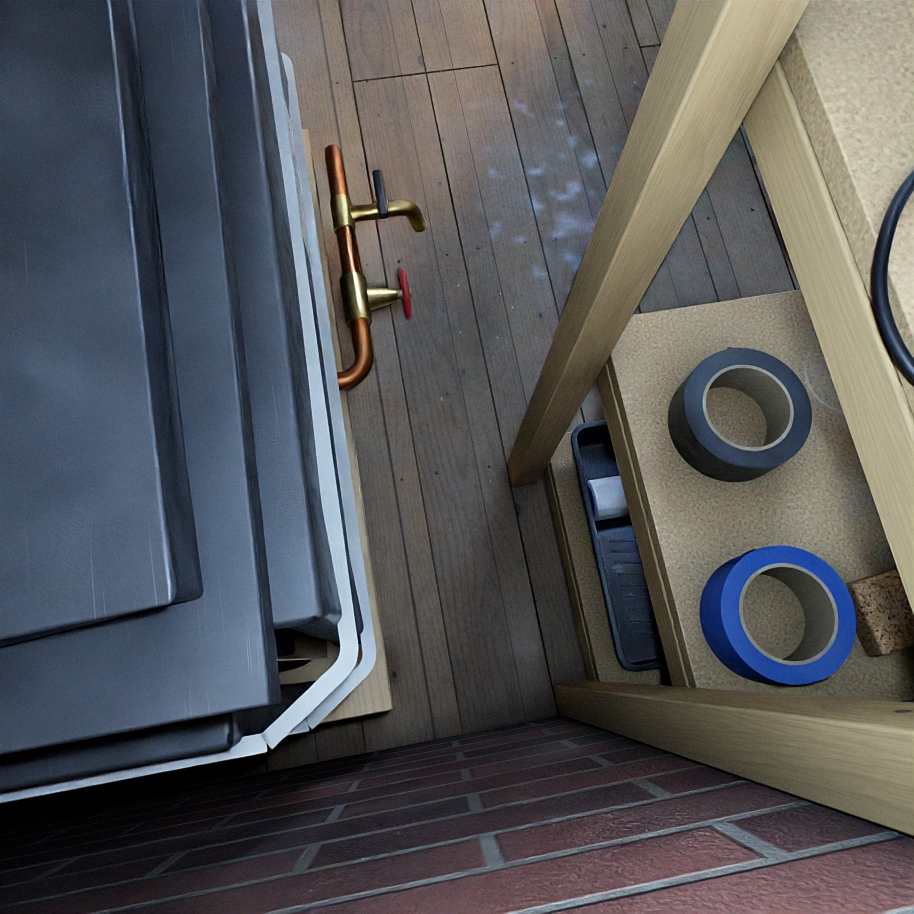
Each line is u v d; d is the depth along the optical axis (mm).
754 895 266
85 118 373
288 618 404
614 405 725
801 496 682
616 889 299
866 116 340
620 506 1008
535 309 1286
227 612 349
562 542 1079
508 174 1364
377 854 435
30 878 566
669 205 473
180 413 375
